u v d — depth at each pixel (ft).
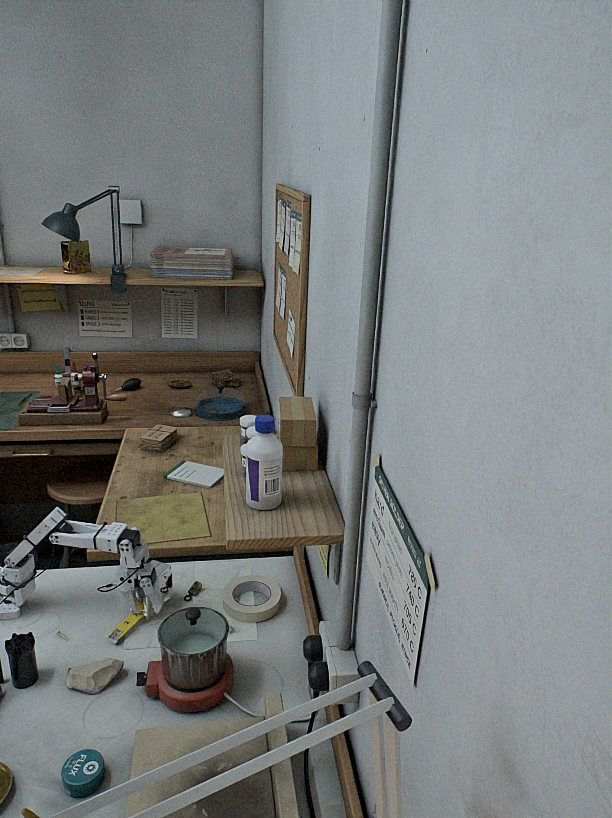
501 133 1.414
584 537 1.120
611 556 1.046
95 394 6.988
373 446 2.599
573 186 1.137
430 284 1.883
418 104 1.971
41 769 3.085
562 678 1.204
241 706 3.417
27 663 3.489
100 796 1.204
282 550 4.878
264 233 7.872
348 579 2.878
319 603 4.080
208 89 7.602
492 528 1.490
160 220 8.077
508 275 1.387
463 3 1.618
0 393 7.733
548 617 1.248
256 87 7.664
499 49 1.421
